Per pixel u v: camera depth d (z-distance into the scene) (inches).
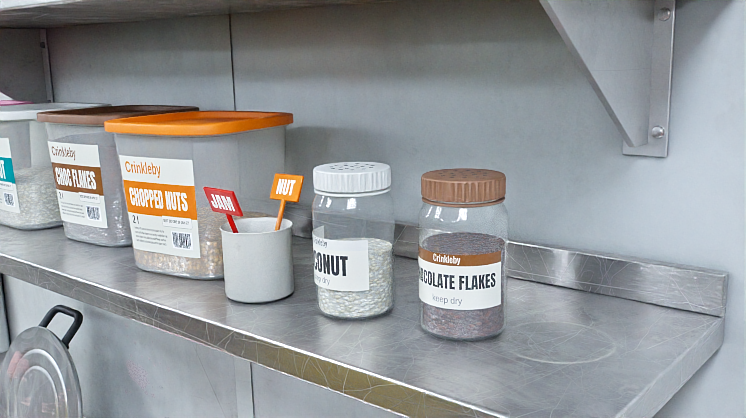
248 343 22.67
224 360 40.29
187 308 24.92
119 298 26.99
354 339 21.88
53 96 46.98
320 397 35.89
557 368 19.57
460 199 20.66
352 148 31.88
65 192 33.94
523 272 27.05
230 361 39.97
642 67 22.68
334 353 20.89
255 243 24.69
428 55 28.62
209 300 25.68
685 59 22.73
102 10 30.34
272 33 33.74
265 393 38.53
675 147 23.36
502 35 26.49
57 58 45.89
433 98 28.81
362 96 31.04
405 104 29.71
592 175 25.25
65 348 44.49
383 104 30.41
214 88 36.96
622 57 21.43
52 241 34.56
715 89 22.33
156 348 44.39
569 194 25.90
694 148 23.01
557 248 26.06
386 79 30.09
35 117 35.44
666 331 21.93
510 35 26.29
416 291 26.13
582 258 25.49
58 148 33.45
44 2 26.79
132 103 41.64
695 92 22.71
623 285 24.72
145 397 46.15
